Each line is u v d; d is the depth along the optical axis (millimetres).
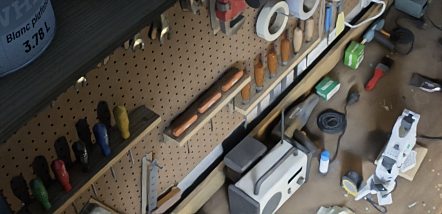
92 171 1265
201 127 1657
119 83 1279
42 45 802
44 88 763
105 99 1266
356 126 2074
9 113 738
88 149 1297
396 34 2369
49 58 799
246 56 1674
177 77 1448
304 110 2049
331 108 2133
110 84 1256
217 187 1923
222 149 1938
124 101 1323
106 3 868
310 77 2121
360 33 2336
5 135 728
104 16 849
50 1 880
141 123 1346
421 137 2007
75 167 1274
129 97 1331
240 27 1491
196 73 1508
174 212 1788
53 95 768
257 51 1713
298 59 1821
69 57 798
